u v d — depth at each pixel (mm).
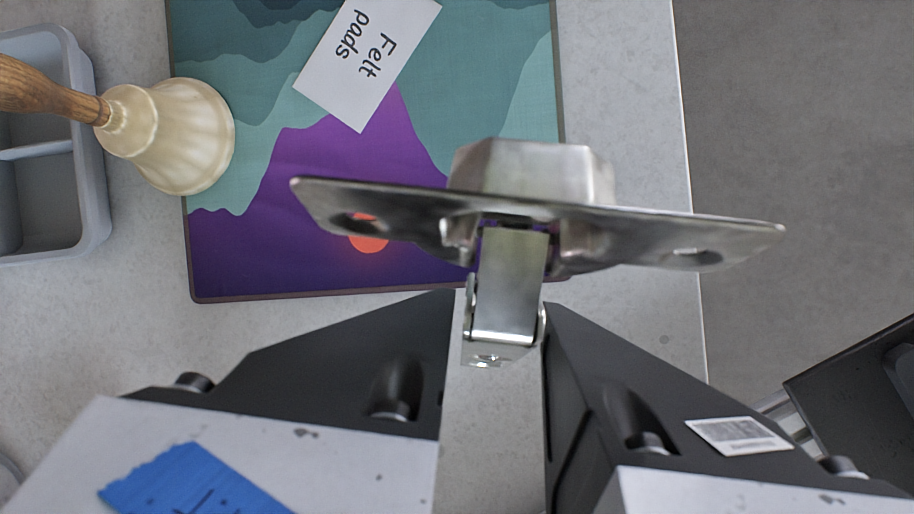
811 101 973
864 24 954
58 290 370
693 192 1010
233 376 70
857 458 271
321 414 64
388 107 329
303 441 58
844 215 975
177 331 359
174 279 357
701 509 56
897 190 961
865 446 270
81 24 358
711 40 992
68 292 369
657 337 317
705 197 1007
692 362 315
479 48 319
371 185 59
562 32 315
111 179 360
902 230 963
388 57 326
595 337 104
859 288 978
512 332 92
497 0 316
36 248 360
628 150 314
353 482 54
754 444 70
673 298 314
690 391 85
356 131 332
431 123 325
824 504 58
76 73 329
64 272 369
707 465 64
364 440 59
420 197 60
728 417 78
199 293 352
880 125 959
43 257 334
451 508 339
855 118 965
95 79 358
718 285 1012
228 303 353
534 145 65
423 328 97
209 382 69
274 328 349
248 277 347
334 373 75
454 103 323
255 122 341
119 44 354
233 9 339
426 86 325
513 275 89
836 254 981
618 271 318
